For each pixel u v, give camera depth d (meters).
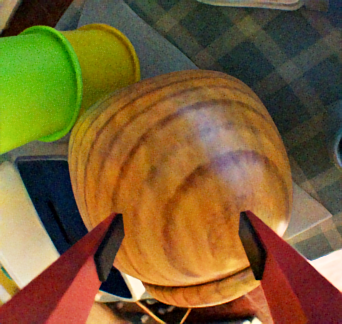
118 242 0.092
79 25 0.221
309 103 0.171
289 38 0.156
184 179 0.102
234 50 0.178
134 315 1.590
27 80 0.129
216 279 0.121
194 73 0.120
